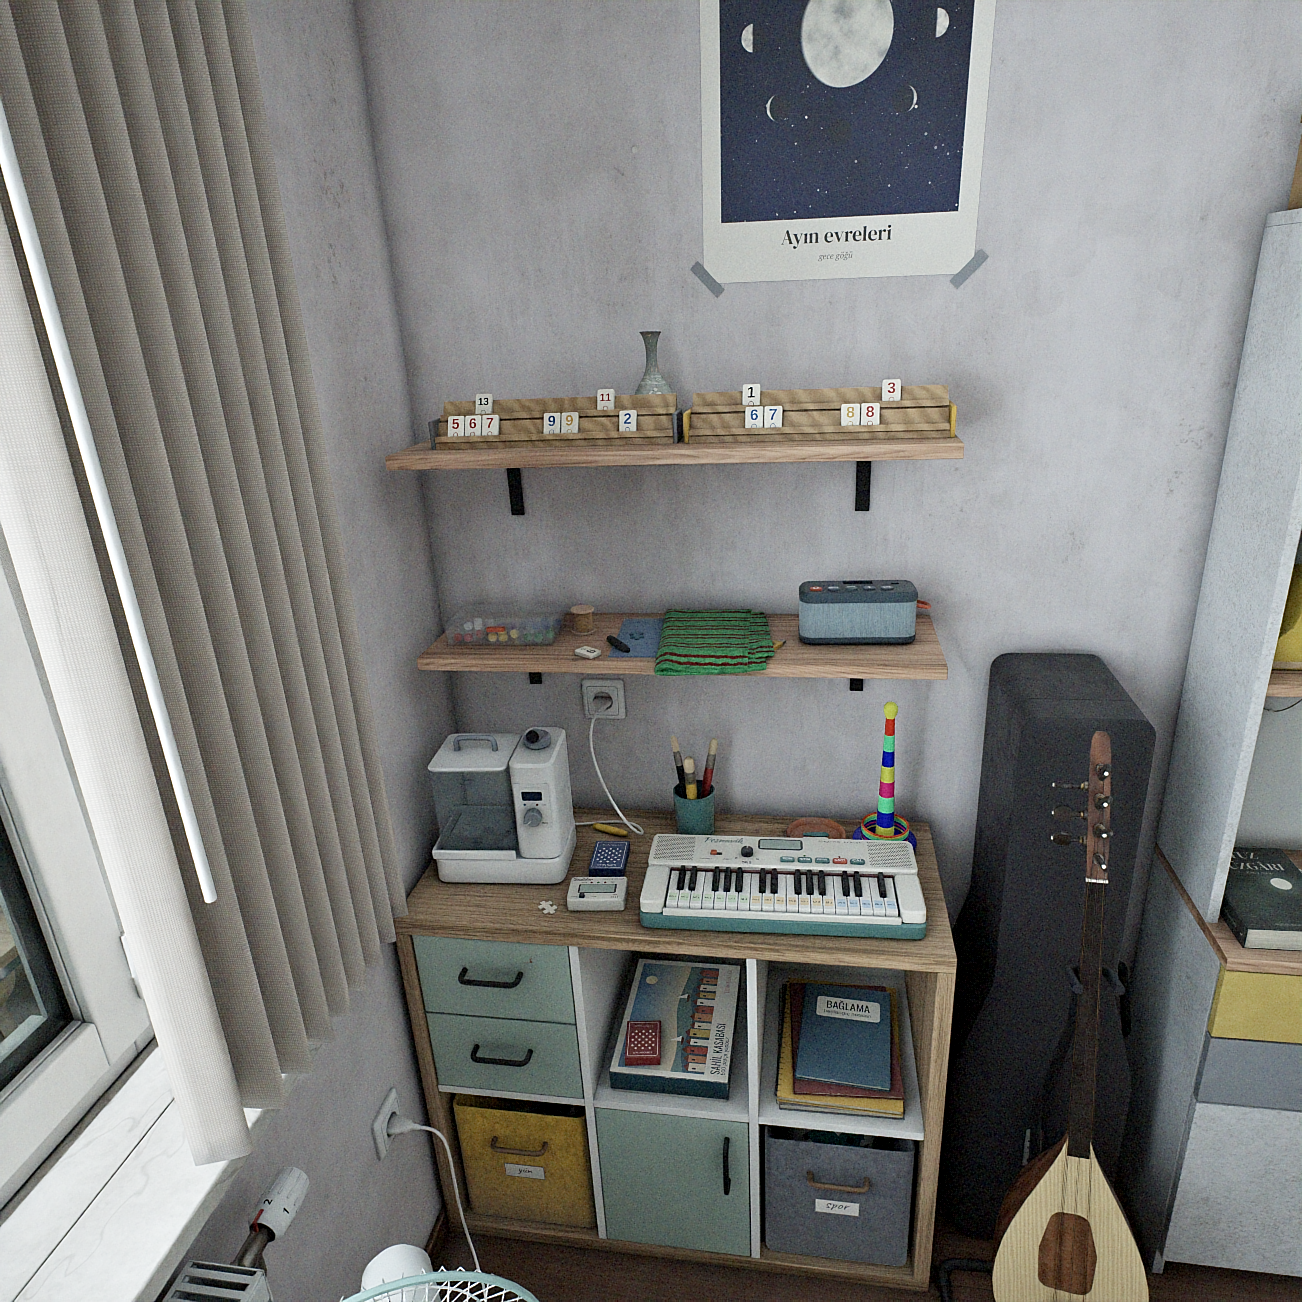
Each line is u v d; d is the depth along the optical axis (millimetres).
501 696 1819
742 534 1618
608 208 1458
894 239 1407
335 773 1057
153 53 760
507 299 1535
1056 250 1378
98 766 744
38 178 643
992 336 1435
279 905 971
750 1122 1590
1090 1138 1348
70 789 972
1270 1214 1563
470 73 1419
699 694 1747
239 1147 902
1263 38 1245
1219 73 1267
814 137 1374
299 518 992
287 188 1242
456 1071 1661
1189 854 1539
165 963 816
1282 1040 1433
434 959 1570
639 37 1364
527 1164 1745
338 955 1049
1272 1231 1575
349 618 1090
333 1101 1396
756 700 1732
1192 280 1363
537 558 1698
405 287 1555
